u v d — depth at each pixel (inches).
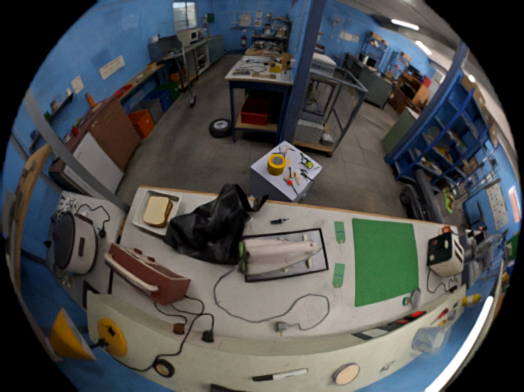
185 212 21.86
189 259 19.16
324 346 12.90
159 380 7.30
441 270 16.96
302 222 22.52
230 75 43.90
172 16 49.40
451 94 20.65
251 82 45.27
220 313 16.61
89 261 14.33
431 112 37.08
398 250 21.20
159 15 37.83
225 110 85.33
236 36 130.45
